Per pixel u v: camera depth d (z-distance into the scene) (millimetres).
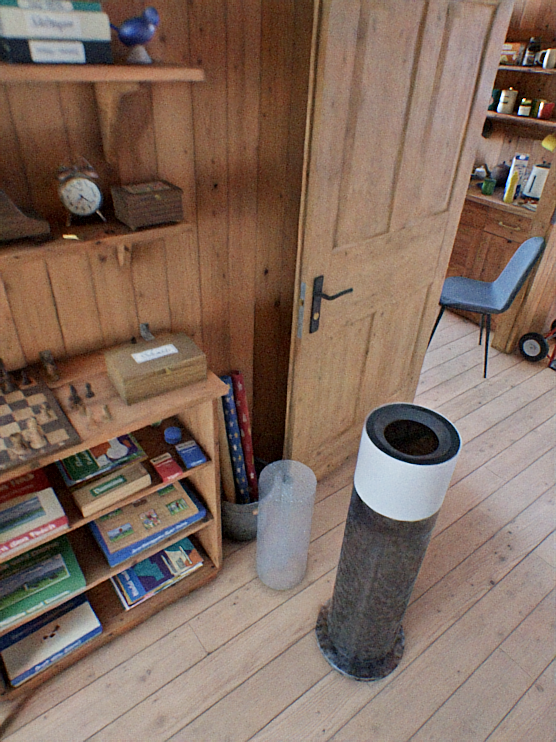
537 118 3339
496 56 1868
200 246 1565
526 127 3533
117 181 1316
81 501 1361
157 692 1608
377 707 1603
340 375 2082
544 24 3256
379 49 1414
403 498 1215
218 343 1805
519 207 3215
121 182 1323
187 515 1660
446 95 1751
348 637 1620
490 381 3166
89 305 1434
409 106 1632
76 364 1440
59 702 1572
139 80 952
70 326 1430
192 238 1533
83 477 1456
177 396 1340
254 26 1339
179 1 1201
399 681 1671
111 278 1435
